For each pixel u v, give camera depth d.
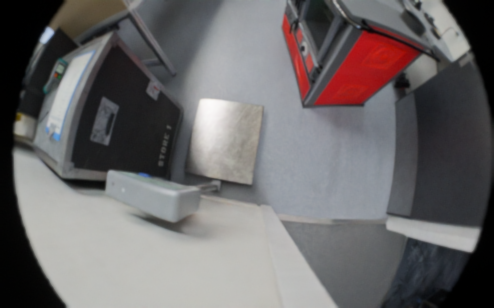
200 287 0.179
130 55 0.473
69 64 0.332
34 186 0.150
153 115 0.758
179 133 1.200
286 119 1.205
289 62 1.285
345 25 0.473
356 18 0.379
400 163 1.046
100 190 0.458
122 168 0.575
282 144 1.177
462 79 0.347
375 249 1.028
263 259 0.316
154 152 0.824
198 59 1.305
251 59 1.293
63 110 0.288
